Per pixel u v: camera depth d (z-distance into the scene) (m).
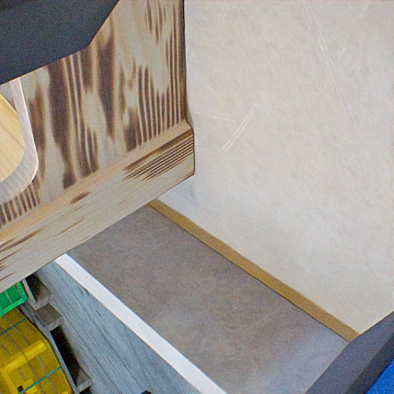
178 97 0.536
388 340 0.120
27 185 0.504
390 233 0.433
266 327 0.557
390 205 0.421
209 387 0.544
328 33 0.392
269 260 0.565
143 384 4.452
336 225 0.472
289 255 0.537
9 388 5.209
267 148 0.491
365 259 0.466
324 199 0.469
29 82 0.451
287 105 0.451
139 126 0.531
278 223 0.527
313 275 0.525
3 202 0.501
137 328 0.612
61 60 0.455
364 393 0.112
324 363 0.521
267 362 0.534
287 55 0.427
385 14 0.355
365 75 0.385
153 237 0.660
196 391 3.732
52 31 0.135
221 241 0.613
